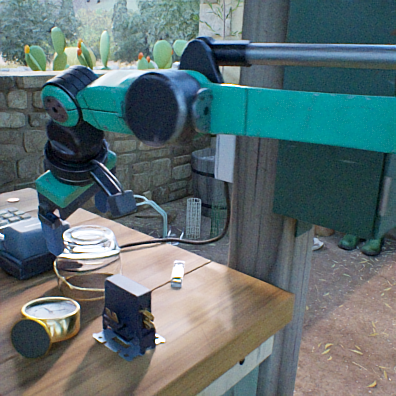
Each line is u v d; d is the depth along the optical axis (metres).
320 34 0.462
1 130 2.590
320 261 2.821
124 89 0.320
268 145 0.577
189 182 3.942
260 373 0.666
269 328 0.549
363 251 2.931
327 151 0.484
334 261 2.826
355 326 2.146
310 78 0.479
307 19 0.467
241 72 0.581
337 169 0.480
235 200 0.630
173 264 0.652
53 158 0.416
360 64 0.291
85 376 0.422
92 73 0.369
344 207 0.484
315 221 0.510
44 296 0.555
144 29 30.955
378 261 2.844
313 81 0.477
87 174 0.413
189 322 0.514
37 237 0.597
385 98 0.255
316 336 2.063
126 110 0.317
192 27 21.625
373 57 0.283
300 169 0.509
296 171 0.513
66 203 0.424
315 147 0.492
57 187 0.422
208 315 0.529
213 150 3.717
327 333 2.087
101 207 0.535
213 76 0.339
